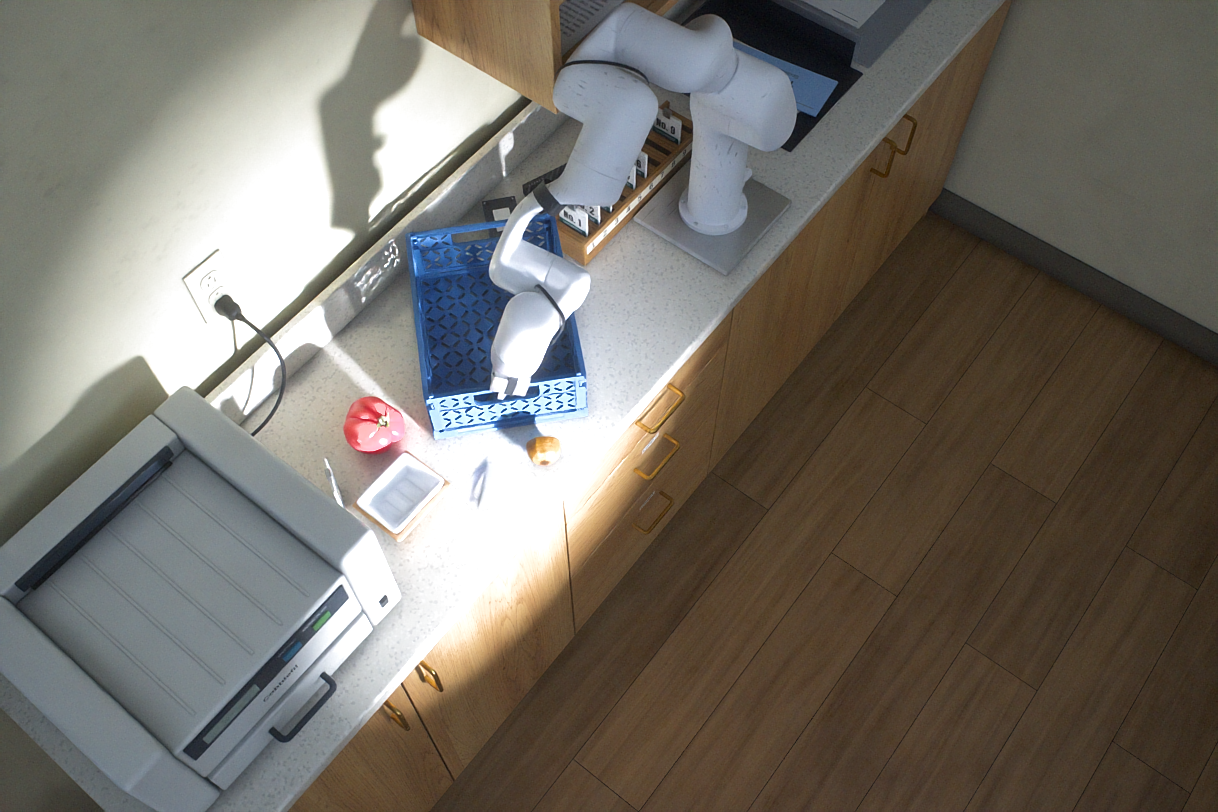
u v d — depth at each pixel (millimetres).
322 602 1520
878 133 2198
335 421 1899
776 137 1801
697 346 1988
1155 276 2910
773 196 2108
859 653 2614
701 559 2734
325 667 1631
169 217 1569
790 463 2858
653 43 1551
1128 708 2543
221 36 1467
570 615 2409
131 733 1396
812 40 2293
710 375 2264
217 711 1448
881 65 2287
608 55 1582
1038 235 3065
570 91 1528
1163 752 2494
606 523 2243
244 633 1494
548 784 2479
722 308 2000
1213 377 2964
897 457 2862
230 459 1582
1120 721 2529
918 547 2741
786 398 2952
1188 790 2454
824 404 2941
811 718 2542
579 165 1538
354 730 1657
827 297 2723
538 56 1616
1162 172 2681
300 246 1838
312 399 1920
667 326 1983
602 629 2651
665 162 2090
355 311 1991
